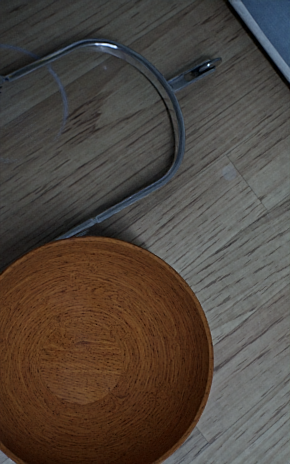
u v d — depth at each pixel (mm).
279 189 464
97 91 443
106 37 448
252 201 459
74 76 440
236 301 447
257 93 469
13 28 435
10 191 422
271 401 445
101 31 448
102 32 448
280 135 470
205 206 450
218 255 448
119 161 440
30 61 435
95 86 443
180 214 446
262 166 464
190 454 428
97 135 439
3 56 431
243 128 464
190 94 458
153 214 441
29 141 428
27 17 438
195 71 453
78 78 441
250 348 446
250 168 461
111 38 449
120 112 444
